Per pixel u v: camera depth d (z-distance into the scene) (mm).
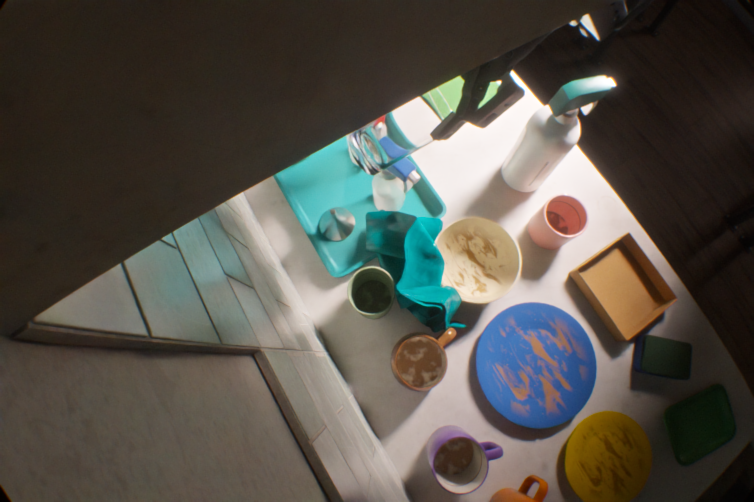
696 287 1568
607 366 639
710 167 1728
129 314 147
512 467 600
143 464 120
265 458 214
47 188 63
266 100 77
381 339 663
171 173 79
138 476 114
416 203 731
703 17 2018
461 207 728
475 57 105
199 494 139
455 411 628
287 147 94
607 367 639
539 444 608
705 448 584
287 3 60
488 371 630
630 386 628
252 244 519
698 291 1562
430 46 90
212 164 84
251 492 177
